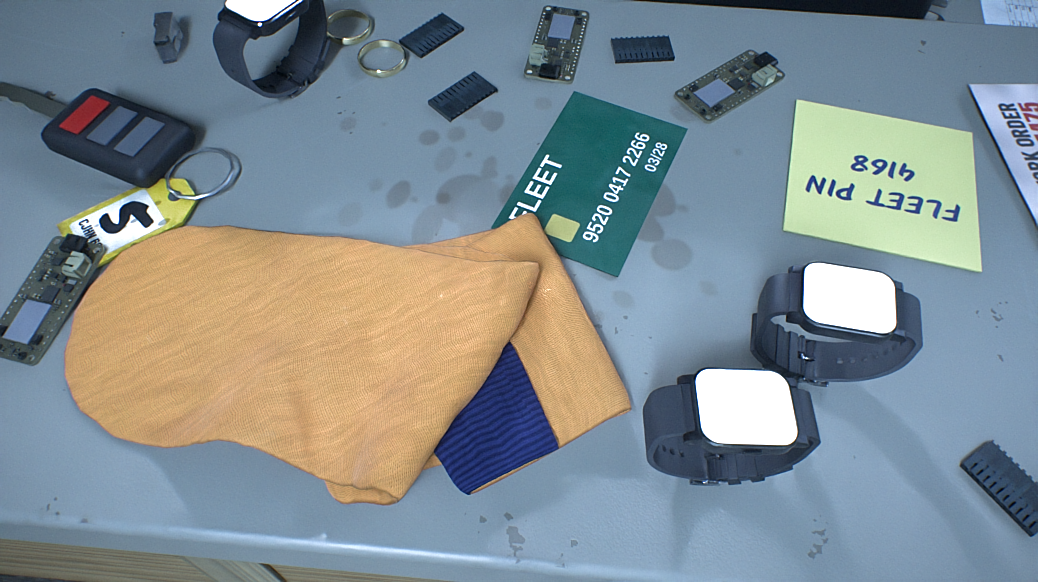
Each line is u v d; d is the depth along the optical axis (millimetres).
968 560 240
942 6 800
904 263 300
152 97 344
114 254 294
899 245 303
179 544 248
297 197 314
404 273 280
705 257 301
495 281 269
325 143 330
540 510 247
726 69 355
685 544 241
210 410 254
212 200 313
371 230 306
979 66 361
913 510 248
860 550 241
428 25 368
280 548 242
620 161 326
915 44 369
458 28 368
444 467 250
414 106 343
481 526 244
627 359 276
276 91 336
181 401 263
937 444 260
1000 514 248
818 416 265
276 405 249
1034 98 345
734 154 330
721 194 318
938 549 242
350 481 239
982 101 343
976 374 275
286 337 270
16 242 300
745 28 374
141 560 781
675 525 245
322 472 245
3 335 277
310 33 344
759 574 237
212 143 329
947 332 284
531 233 293
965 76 357
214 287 287
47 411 263
